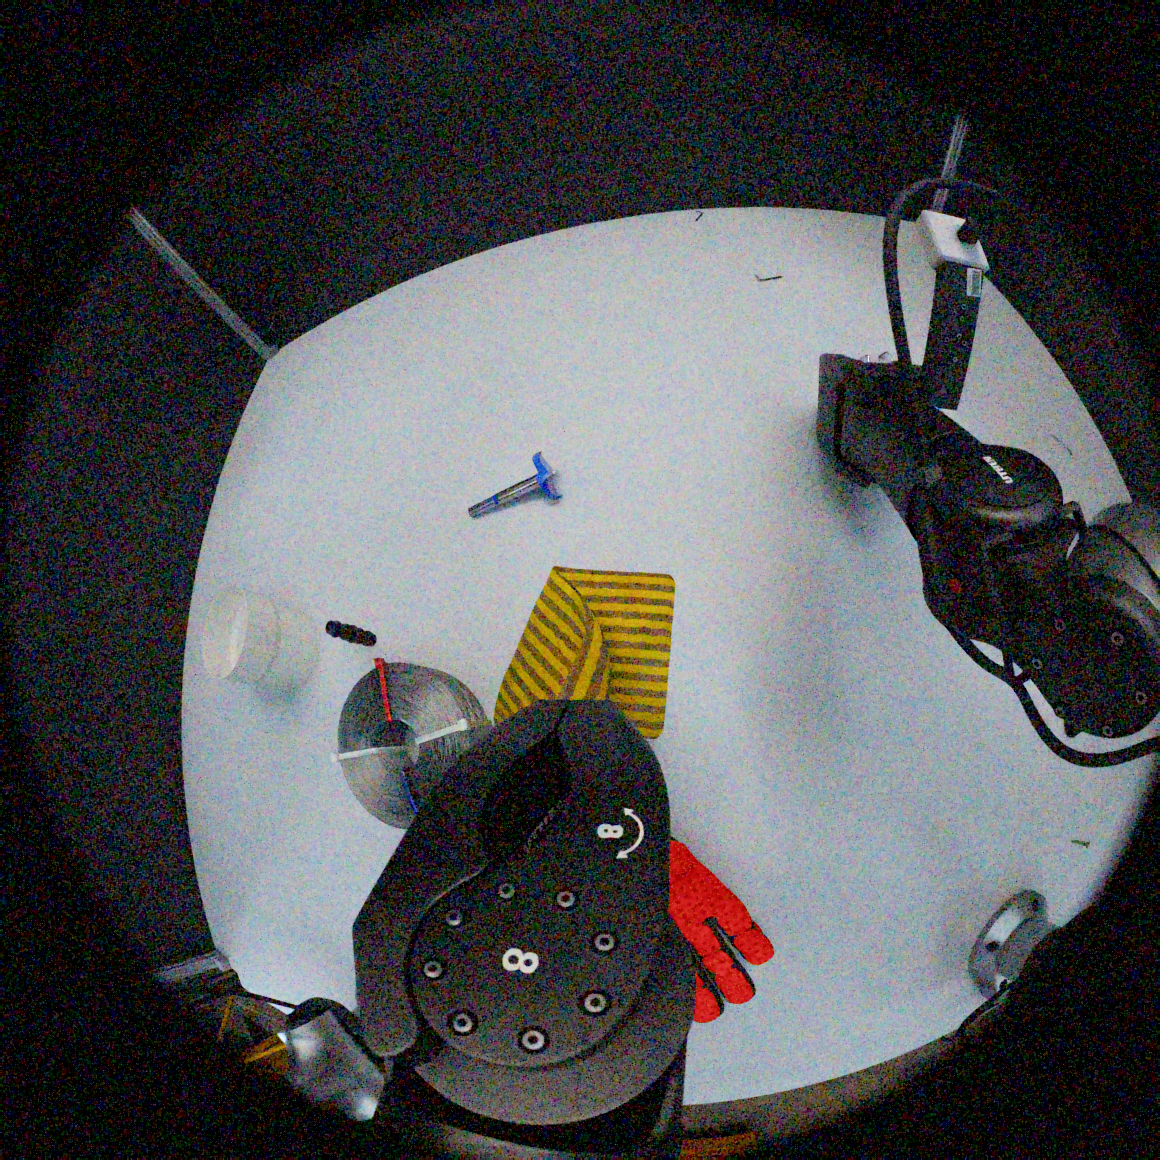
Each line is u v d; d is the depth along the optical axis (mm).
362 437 452
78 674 232
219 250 363
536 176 436
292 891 292
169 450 411
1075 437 274
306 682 362
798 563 311
